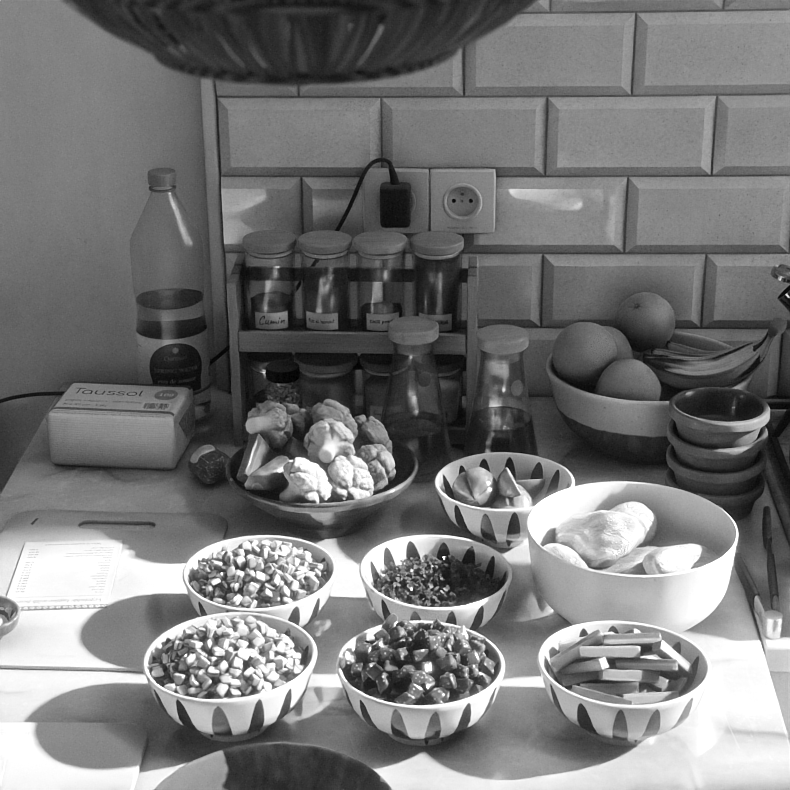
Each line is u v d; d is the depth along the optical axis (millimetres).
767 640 1755
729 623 1785
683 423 1945
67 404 2139
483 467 2006
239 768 1449
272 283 2284
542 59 2157
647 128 2183
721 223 2224
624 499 1848
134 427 2107
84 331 2361
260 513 2020
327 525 1937
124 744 1588
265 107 2197
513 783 1540
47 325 2360
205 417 2272
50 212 2299
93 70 2225
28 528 1984
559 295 2271
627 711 1530
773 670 1754
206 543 1945
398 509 2025
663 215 2224
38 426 2257
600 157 2199
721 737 1603
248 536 1825
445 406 2179
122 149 2262
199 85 2225
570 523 1806
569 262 2256
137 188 2281
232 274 2137
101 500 2057
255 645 1593
